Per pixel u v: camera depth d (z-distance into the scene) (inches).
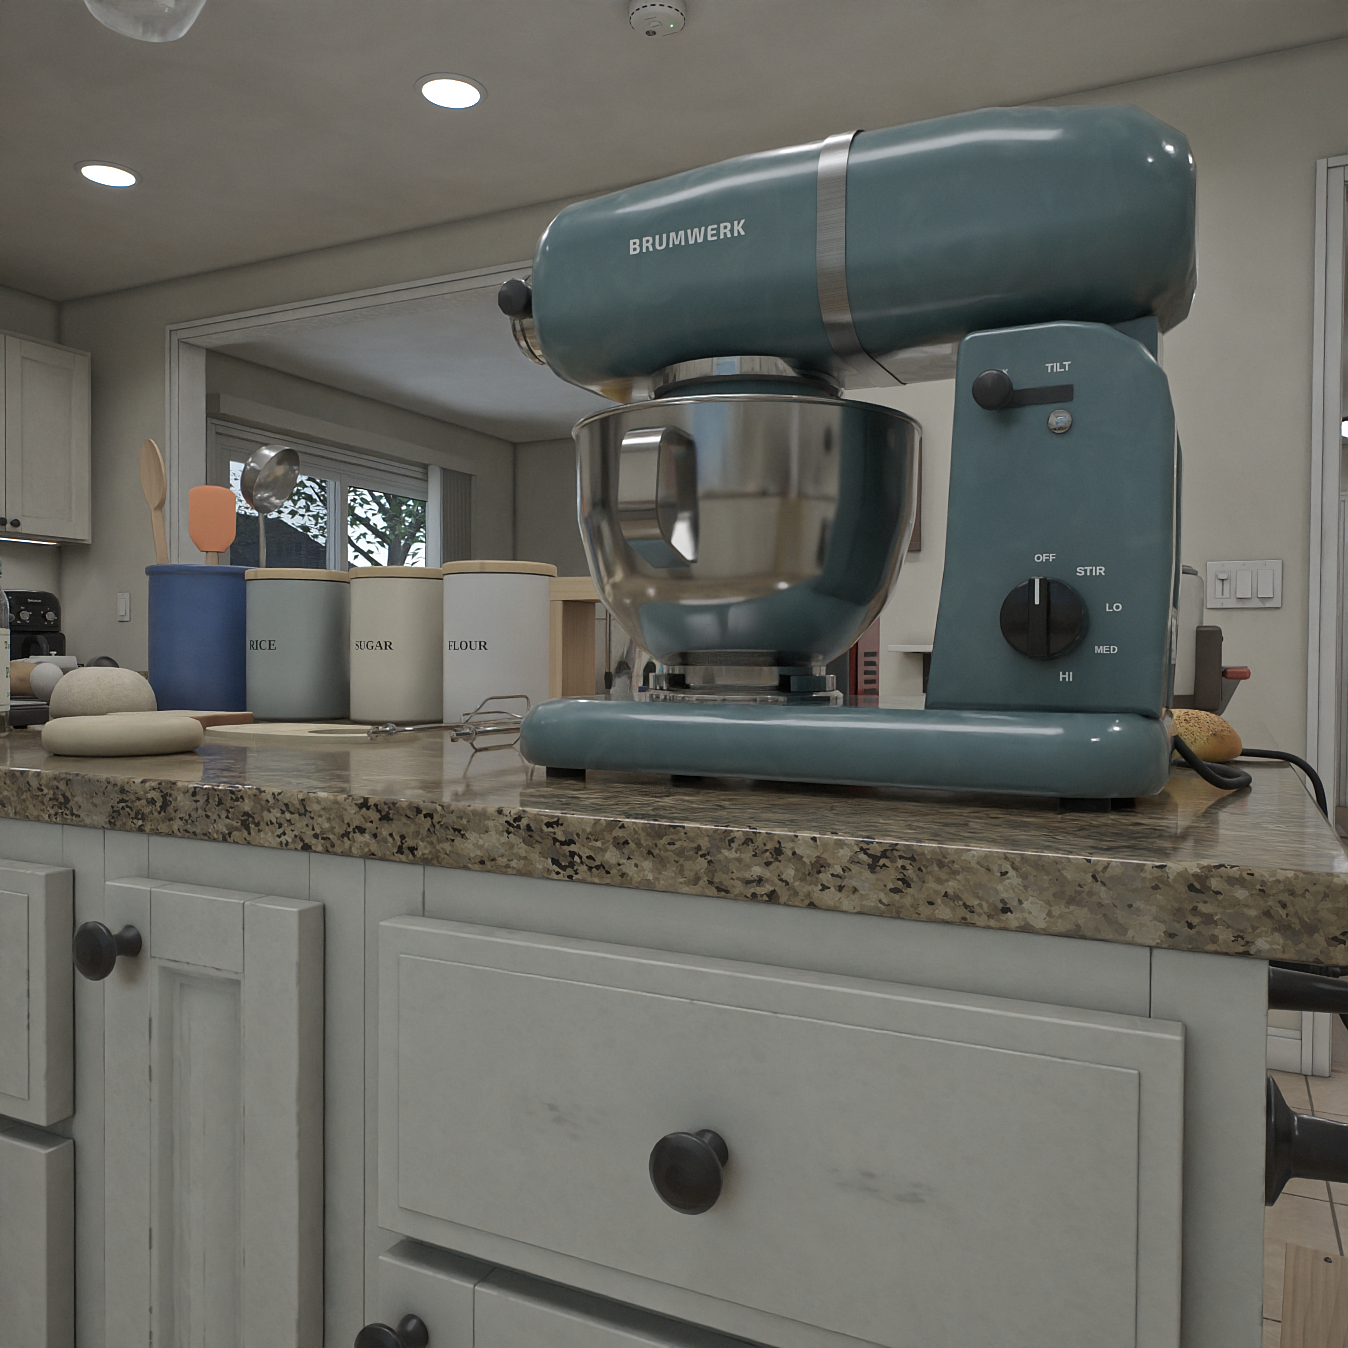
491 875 21.01
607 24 100.32
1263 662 105.21
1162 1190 15.16
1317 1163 16.26
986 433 22.27
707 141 122.99
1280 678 104.60
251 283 162.60
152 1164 24.16
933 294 22.84
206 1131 23.45
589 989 19.10
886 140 23.17
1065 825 18.88
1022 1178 15.94
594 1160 19.10
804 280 23.77
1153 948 15.90
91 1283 26.25
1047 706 21.85
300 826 22.87
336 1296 22.85
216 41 103.55
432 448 267.98
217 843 24.22
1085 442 21.45
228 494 54.65
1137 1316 15.33
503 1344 20.06
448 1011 20.45
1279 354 104.30
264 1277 22.67
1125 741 20.37
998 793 20.94
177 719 31.22
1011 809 20.83
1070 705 21.64
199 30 101.74
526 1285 20.38
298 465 52.26
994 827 18.60
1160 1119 15.16
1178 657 39.42
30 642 162.88
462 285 145.40
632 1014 18.74
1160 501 20.88
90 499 173.93
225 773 26.14
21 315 176.13
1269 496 104.81
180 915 23.63
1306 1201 79.41
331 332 197.06
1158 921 15.69
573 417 266.08
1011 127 22.01
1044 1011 16.10
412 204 140.76
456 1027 20.37
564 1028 19.34
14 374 161.94
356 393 243.07
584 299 26.32
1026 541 21.96
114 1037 24.60
